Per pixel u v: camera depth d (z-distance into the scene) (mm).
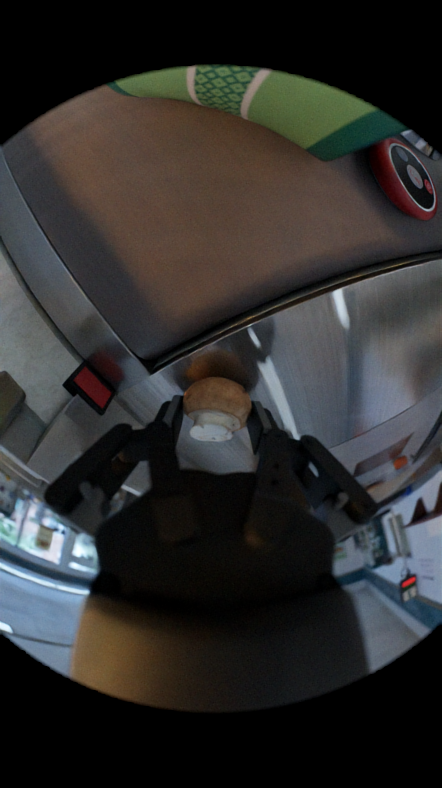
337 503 56
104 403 129
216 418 113
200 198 61
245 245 79
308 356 124
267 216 67
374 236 61
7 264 57
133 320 107
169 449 72
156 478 58
